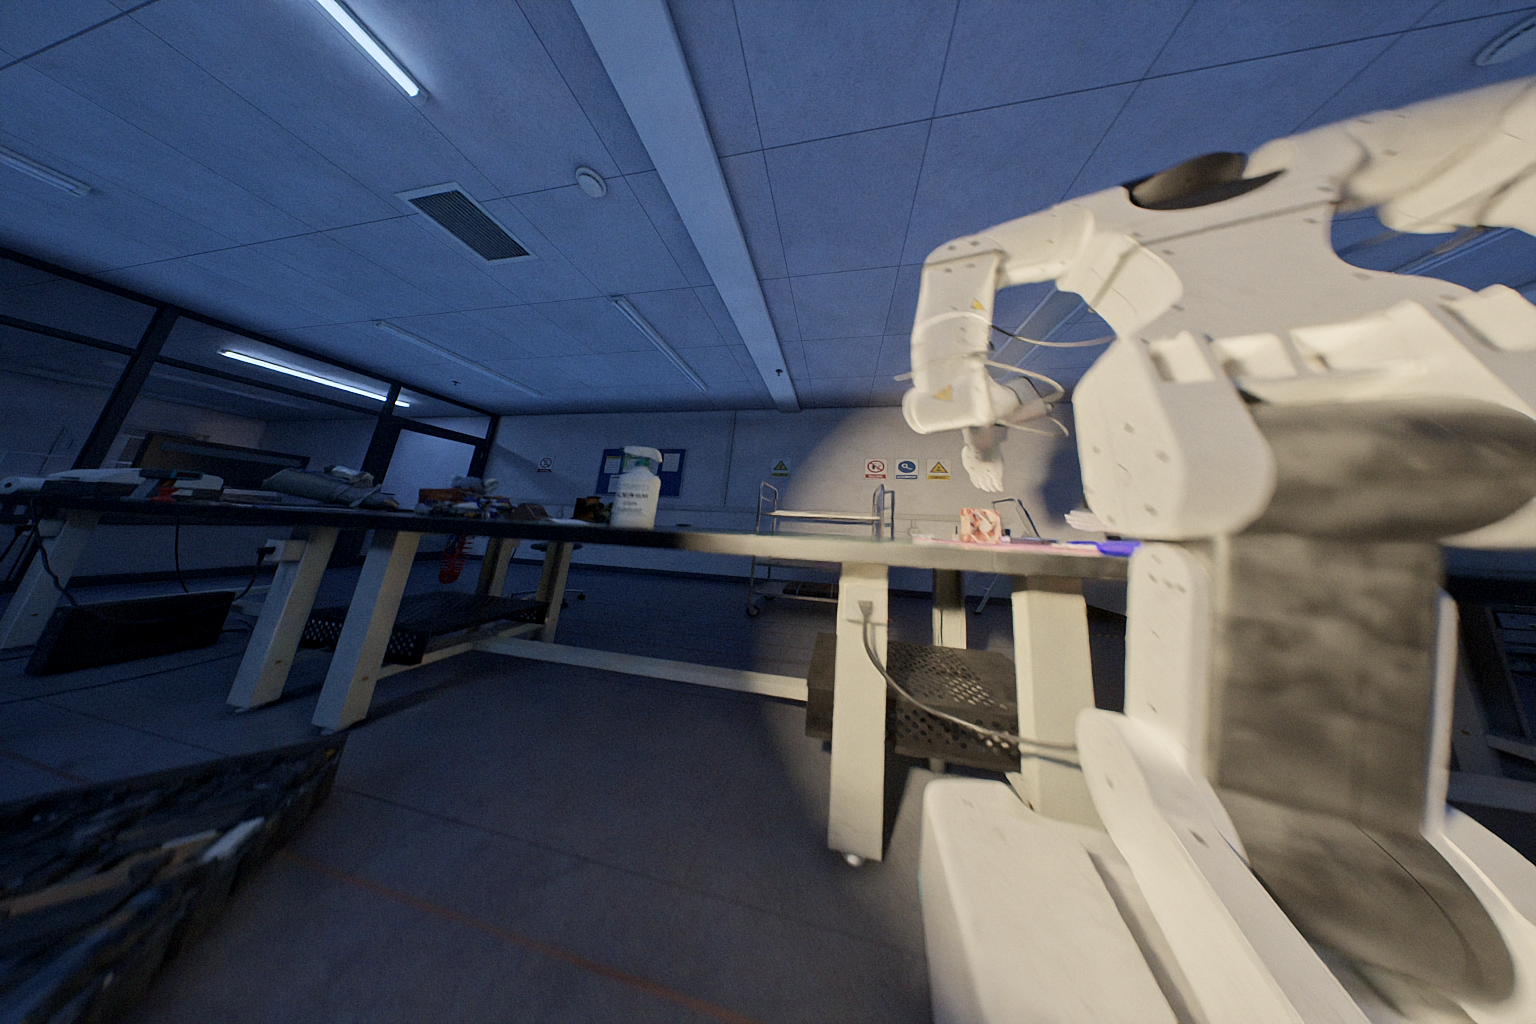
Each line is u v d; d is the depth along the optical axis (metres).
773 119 1.070
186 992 0.391
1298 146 0.308
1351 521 0.215
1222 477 0.227
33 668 1.045
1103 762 0.330
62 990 0.319
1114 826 0.311
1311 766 0.239
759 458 3.605
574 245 1.605
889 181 1.241
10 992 0.320
